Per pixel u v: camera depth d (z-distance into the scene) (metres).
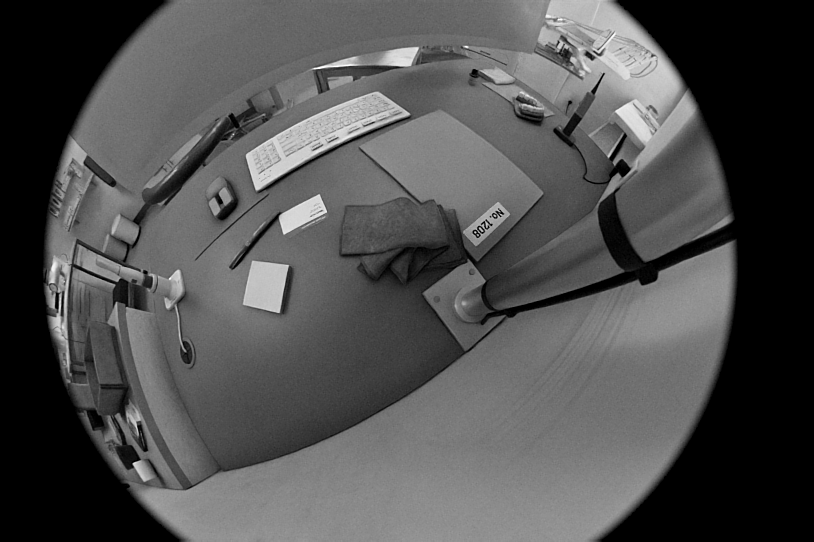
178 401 0.255
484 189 0.357
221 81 0.086
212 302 0.311
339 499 0.089
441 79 0.497
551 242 0.107
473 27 0.119
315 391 0.272
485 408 0.126
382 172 0.377
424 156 0.380
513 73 1.126
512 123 0.433
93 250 0.458
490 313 0.245
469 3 0.082
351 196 0.362
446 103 0.450
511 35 0.130
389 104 0.428
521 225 0.343
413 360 0.285
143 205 1.250
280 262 0.330
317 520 0.065
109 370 0.109
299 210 0.357
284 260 0.331
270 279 0.312
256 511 0.074
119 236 0.972
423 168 0.371
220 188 0.343
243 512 0.069
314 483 0.123
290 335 0.296
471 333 0.285
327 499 0.091
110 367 0.115
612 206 0.054
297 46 0.096
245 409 0.256
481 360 0.220
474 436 0.102
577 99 1.136
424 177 0.365
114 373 0.119
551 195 0.364
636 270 0.054
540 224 0.343
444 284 0.306
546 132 0.431
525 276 0.130
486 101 0.461
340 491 0.100
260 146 0.404
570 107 1.273
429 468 0.093
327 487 0.111
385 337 0.295
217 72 0.075
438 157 0.380
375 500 0.078
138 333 0.238
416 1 0.080
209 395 0.258
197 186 0.399
